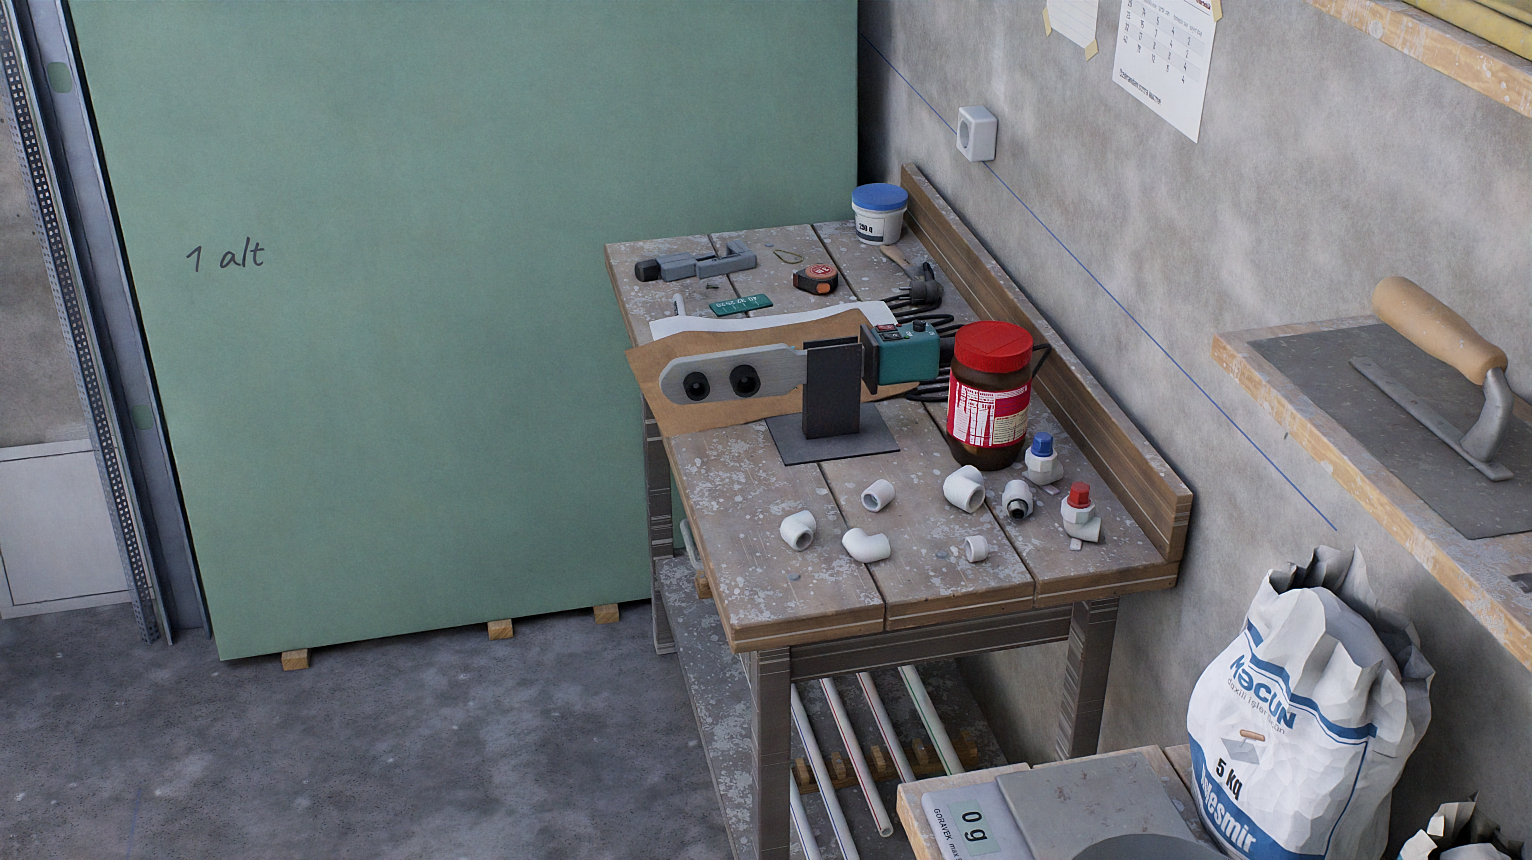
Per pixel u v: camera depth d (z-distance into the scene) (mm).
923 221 2387
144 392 2624
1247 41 1441
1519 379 1129
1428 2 934
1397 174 1241
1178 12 1562
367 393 2564
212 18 2253
